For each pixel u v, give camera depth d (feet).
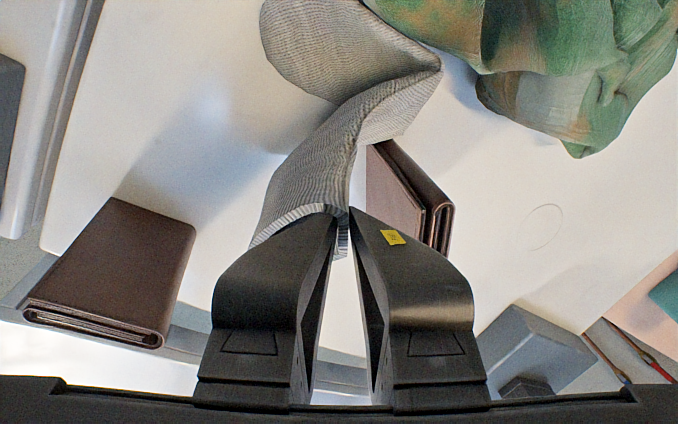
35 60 0.606
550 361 1.293
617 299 1.456
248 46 0.676
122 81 0.660
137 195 0.798
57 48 0.607
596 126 0.646
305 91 0.739
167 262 0.711
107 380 1.152
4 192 0.727
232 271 0.256
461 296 0.234
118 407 0.189
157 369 1.158
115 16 0.596
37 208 0.835
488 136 0.882
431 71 0.600
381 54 0.670
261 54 0.689
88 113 0.678
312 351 0.334
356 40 0.653
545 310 1.364
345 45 0.672
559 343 1.234
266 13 0.622
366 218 0.407
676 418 0.182
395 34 0.594
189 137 0.752
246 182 0.835
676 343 2.035
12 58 0.598
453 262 1.100
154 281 0.649
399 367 0.214
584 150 0.800
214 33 0.650
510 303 1.281
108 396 0.203
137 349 1.105
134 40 0.625
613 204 1.110
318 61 0.687
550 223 1.095
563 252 1.188
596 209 1.106
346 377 1.529
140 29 0.617
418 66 0.648
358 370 1.606
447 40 0.562
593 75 0.559
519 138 0.901
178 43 0.646
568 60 0.475
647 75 0.660
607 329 5.044
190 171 0.794
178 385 1.224
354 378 1.548
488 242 1.083
